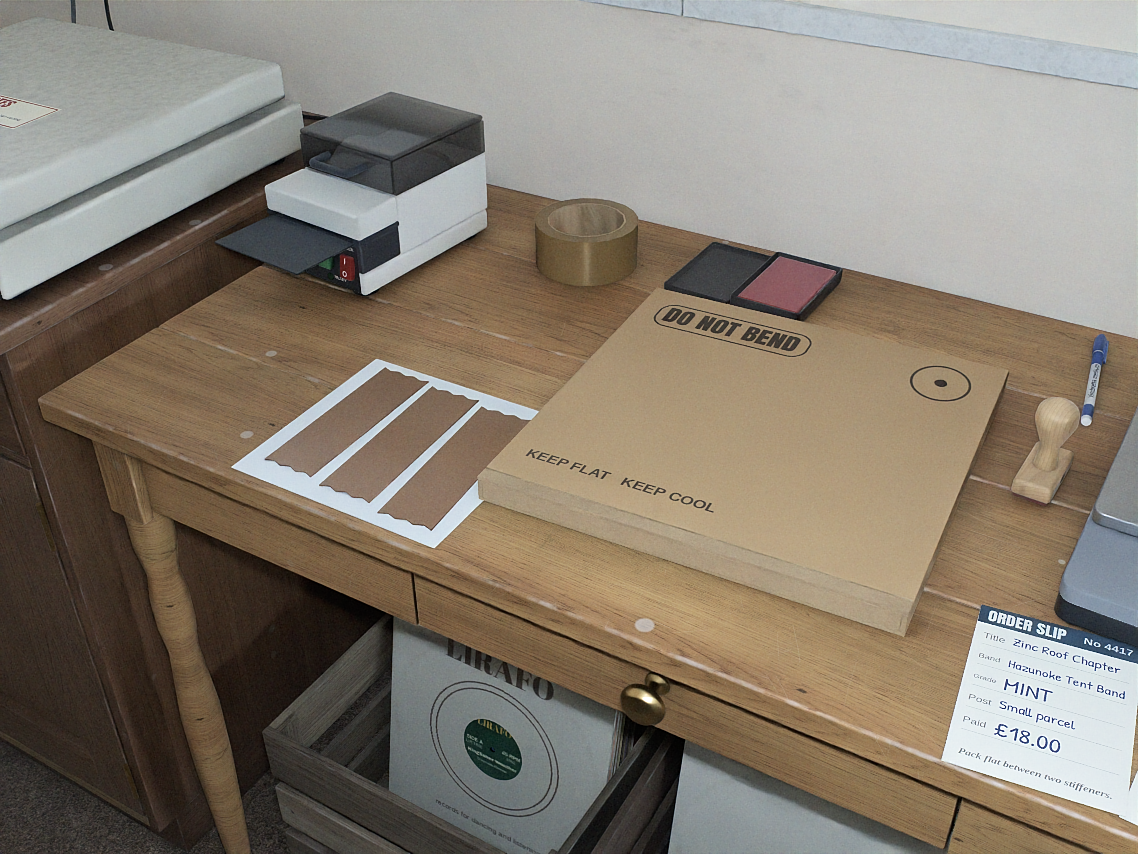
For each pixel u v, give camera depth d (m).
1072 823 0.696
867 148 1.186
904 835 1.230
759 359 1.059
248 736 1.606
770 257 1.231
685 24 1.219
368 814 1.353
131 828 1.601
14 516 1.257
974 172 1.143
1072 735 0.738
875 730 0.746
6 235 1.093
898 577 0.827
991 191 1.144
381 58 1.441
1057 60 1.039
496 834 1.542
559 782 1.450
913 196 1.187
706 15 1.186
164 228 1.252
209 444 1.004
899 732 0.744
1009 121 1.102
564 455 0.947
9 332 1.090
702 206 1.316
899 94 1.143
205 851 1.571
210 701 1.296
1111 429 1.004
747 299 1.160
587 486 0.914
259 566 1.523
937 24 1.086
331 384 1.078
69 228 1.136
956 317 1.159
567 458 0.944
